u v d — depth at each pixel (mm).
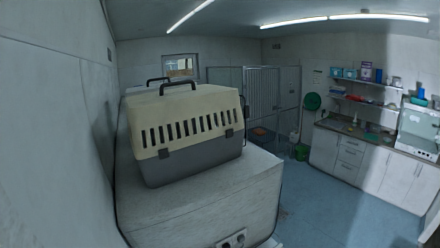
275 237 1735
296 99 3764
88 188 304
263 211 777
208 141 673
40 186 118
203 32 3063
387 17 1068
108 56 1278
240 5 1564
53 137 194
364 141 2074
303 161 3307
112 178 617
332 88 2753
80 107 388
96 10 638
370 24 1602
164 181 602
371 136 2110
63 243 112
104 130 717
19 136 95
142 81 2985
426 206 1121
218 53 3725
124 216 434
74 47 347
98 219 287
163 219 478
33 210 84
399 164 1606
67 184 203
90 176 348
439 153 1151
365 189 2153
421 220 1135
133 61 2797
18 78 97
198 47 3439
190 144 627
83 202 245
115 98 1628
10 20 56
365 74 2201
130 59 2755
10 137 77
